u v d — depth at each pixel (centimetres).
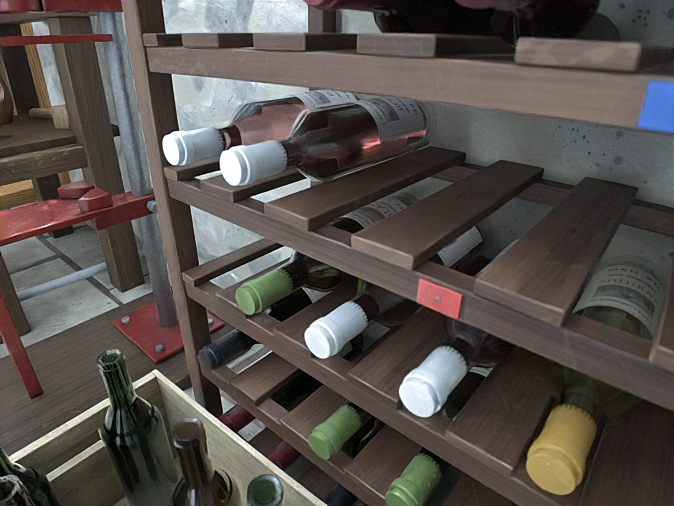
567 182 48.0
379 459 45.1
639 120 17.9
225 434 53.3
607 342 22.6
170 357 88.0
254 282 42.4
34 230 64.1
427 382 30.8
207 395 63.3
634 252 45.8
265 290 42.3
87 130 96.0
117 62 70.2
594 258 28.8
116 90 72.1
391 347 40.9
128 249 112.9
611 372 22.7
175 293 55.9
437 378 31.1
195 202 45.2
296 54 29.3
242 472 54.5
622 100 18.2
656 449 30.5
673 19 36.9
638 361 21.6
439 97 23.8
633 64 17.4
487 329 27.0
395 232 32.1
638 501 26.9
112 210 72.7
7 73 120.1
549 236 31.9
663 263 44.3
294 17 64.8
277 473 48.3
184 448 66.1
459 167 53.1
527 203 51.8
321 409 51.1
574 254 29.3
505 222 54.5
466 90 22.6
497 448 30.8
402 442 47.0
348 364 40.5
